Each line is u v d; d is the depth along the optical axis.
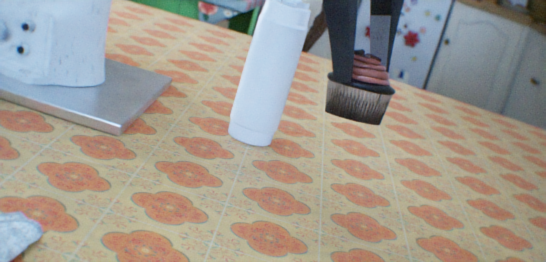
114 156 0.756
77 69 0.892
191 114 0.978
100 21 0.903
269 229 0.697
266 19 0.885
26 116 0.788
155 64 1.184
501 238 0.859
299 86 1.336
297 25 0.884
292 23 0.880
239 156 0.873
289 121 1.087
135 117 0.879
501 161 1.248
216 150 0.870
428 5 4.460
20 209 0.581
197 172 0.784
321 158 0.959
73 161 0.711
